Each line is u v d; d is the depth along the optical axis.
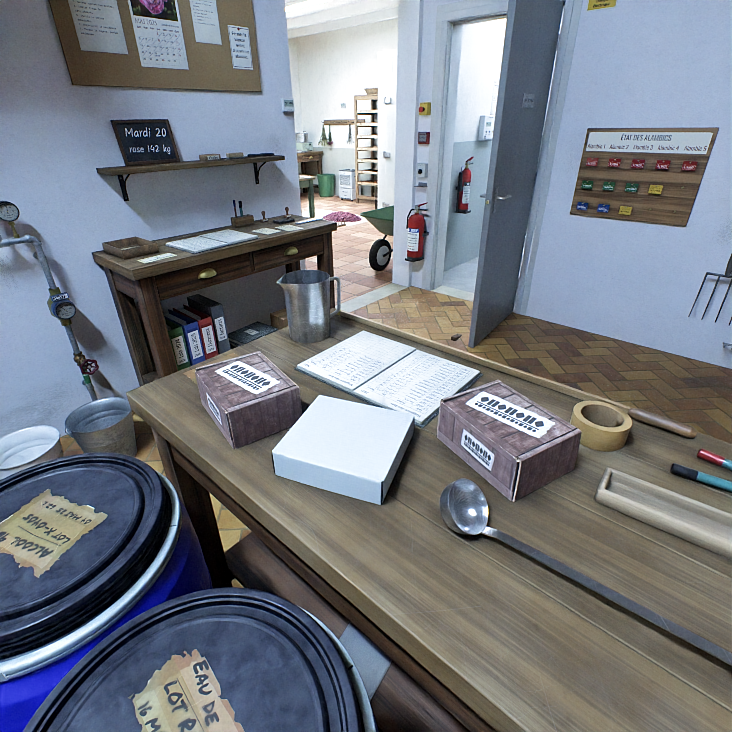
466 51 3.823
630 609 0.546
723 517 0.672
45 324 2.100
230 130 2.476
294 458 0.760
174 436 0.916
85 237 2.110
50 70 1.825
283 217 2.843
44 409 2.214
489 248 2.826
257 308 3.012
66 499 0.863
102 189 2.100
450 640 0.541
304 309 1.216
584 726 0.463
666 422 0.882
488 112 4.386
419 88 3.527
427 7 3.261
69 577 0.715
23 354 2.072
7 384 2.062
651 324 3.037
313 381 1.085
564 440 0.739
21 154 1.840
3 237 1.881
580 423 0.851
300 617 0.646
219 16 2.234
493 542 0.665
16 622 0.661
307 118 9.384
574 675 0.505
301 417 0.864
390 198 6.555
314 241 2.636
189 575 0.872
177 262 2.016
